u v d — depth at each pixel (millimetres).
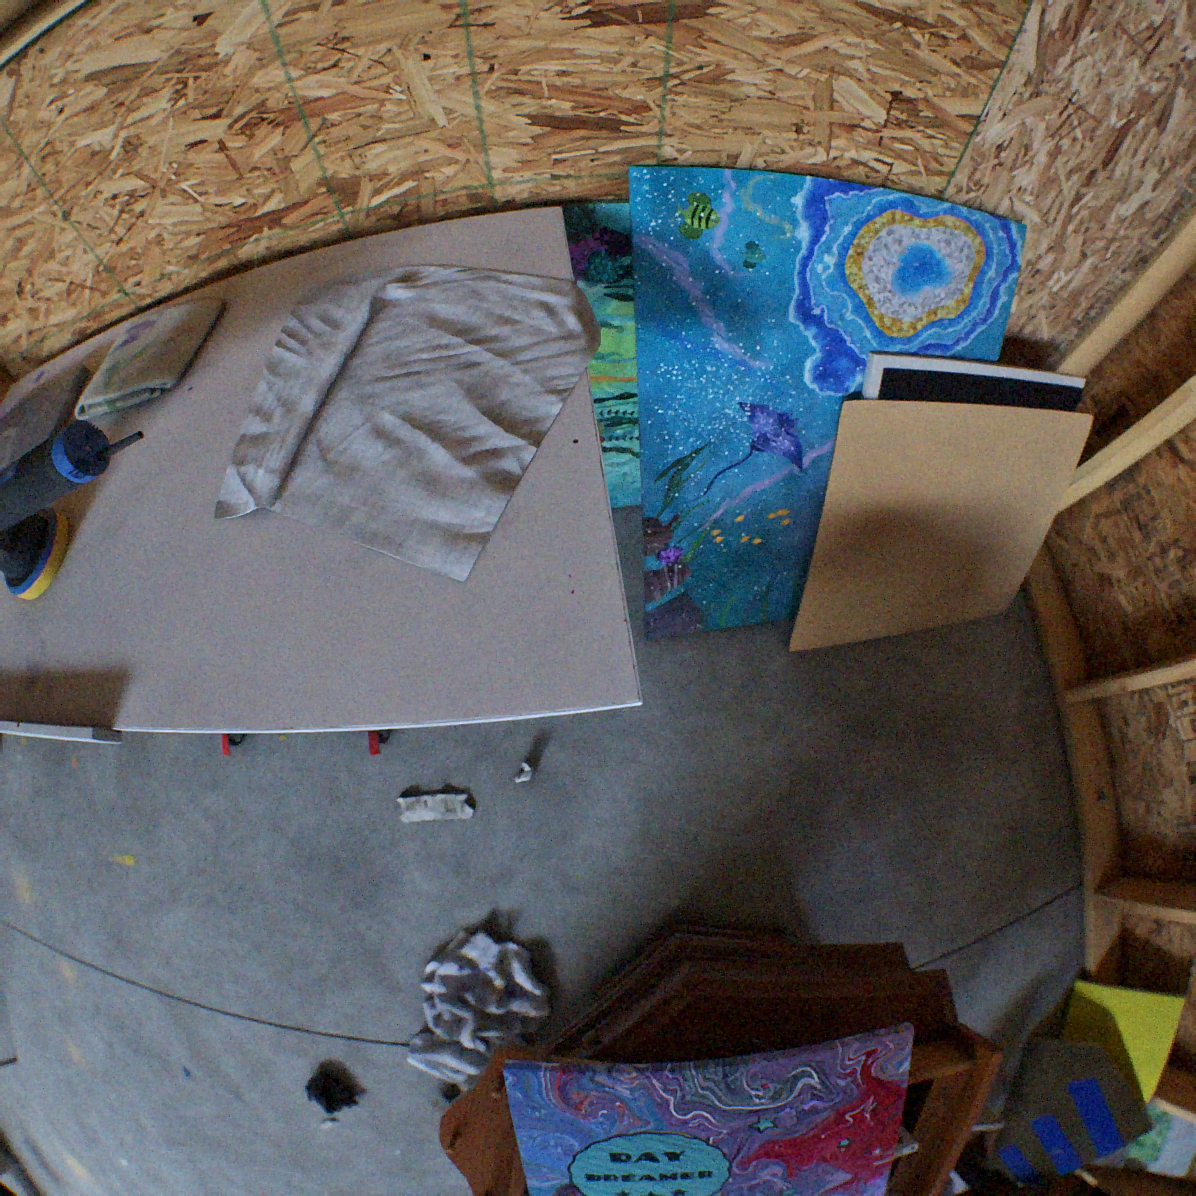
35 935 589
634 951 819
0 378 410
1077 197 449
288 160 367
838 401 732
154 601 287
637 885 878
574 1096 287
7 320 346
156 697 260
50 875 699
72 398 368
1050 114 327
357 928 803
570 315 391
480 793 943
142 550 303
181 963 689
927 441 759
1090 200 447
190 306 395
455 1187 494
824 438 778
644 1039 388
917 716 1017
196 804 873
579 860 896
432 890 854
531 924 837
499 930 828
